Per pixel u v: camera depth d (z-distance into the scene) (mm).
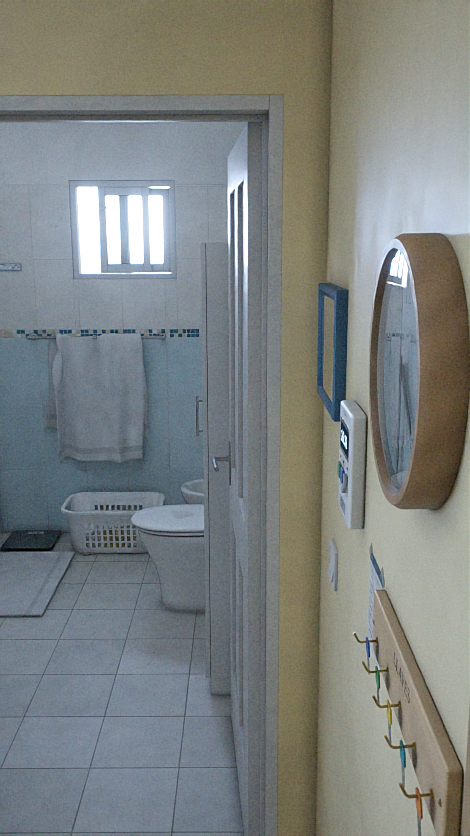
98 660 3444
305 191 1748
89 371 4665
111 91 1705
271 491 1898
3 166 4516
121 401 4663
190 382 4772
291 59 1690
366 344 1233
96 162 4509
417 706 822
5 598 4033
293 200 1752
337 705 1614
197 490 4622
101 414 4745
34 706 3105
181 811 2529
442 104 777
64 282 4648
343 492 1262
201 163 4507
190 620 3805
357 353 1325
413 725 841
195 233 4584
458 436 701
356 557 1345
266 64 1692
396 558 1006
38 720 3015
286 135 1723
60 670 3366
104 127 4468
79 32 1681
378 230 1126
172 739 2893
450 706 755
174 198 4554
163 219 4616
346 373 1459
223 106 1712
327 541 1779
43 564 4458
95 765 2753
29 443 4859
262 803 2147
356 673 1352
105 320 4694
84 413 4705
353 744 1393
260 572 2084
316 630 1974
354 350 1359
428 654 840
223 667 3150
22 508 4949
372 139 1176
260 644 2129
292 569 1940
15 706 3107
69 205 4554
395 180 1006
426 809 855
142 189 4548
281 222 1763
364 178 1249
